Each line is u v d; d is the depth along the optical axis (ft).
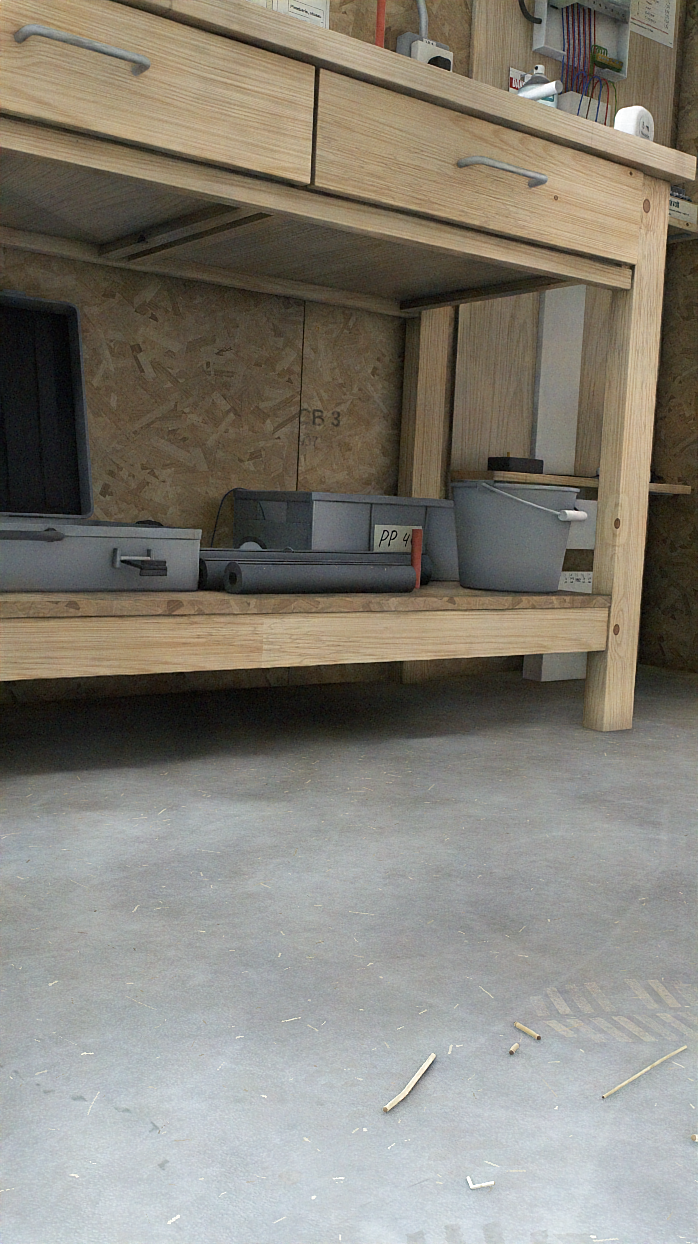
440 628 5.368
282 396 6.902
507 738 5.794
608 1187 1.937
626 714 6.188
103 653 4.382
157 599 4.486
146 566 4.577
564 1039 2.479
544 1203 1.883
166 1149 1.987
